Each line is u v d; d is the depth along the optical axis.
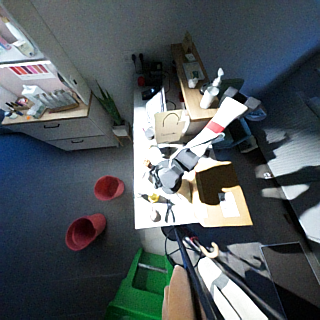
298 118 1.065
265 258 1.155
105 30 0.722
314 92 1.017
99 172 1.582
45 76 0.933
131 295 0.612
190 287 0.462
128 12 0.660
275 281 1.086
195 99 0.588
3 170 1.640
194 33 0.779
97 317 1.033
